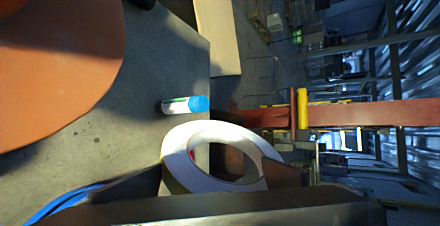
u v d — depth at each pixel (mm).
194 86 389
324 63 8856
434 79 6858
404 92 9385
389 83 11708
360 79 10204
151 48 295
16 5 72
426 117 1220
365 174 9129
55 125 103
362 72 14398
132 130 261
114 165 237
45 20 100
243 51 2378
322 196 56
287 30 5391
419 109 1239
